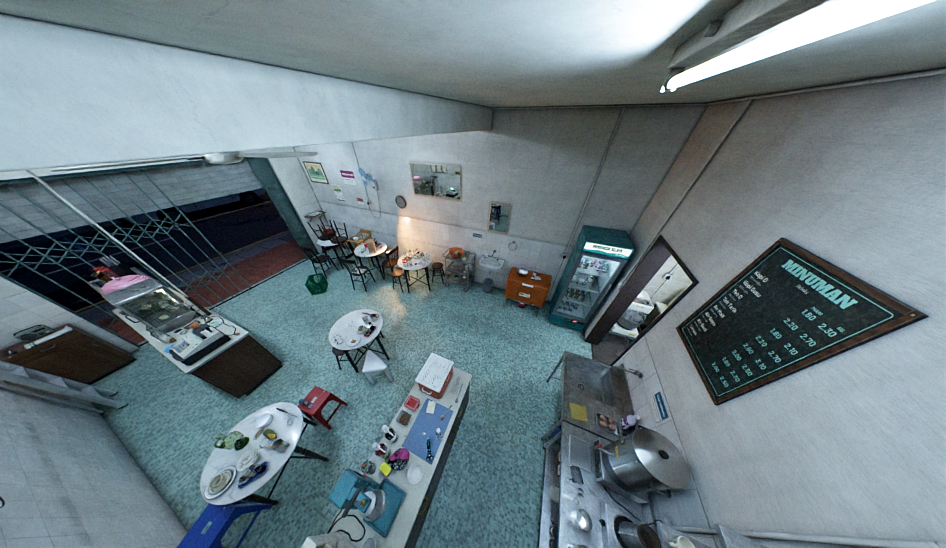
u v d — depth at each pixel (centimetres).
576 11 38.0
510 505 206.9
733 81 102.0
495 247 413.1
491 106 261.9
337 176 472.8
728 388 117.4
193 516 200.9
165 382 304.3
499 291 469.0
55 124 44.9
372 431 256.3
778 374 97.4
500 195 347.4
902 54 61.6
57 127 45.1
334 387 298.8
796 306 98.5
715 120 191.5
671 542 100.1
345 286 482.8
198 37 49.8
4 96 40.3
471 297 452.8
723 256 144.6
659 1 34.8
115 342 326.1
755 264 121.5
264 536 191.2
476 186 354.8
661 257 236.2
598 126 249.4
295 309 423.3
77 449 200.4
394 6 36.4
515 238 383.3
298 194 508.7
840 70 80.4
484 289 463.1
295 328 384.3
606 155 262.3
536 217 345.0
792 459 86.8
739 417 109.1
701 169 188.0
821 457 79.6
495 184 339.9
